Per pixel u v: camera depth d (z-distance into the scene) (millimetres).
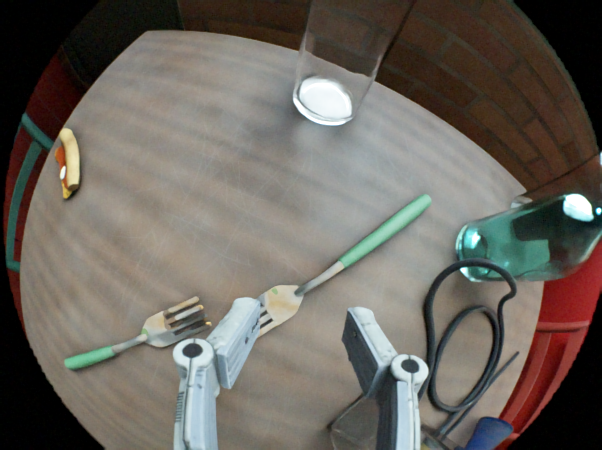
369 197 172
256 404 125
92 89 155
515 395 296
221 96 173
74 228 126
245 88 178
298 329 143
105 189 139
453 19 187
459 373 151
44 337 85
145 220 141
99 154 144
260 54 192
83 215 131
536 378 235
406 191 180
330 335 145
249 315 91
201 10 293
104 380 102
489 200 198
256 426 120
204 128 164
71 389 78
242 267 146
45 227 116
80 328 109
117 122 153
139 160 150
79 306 114
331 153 176
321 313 148
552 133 232
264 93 180
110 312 121
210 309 137
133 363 115
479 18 154
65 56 307
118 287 127
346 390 137
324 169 171
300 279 151
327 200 166
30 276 97
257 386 129
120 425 89
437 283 149
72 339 103
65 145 122
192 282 139
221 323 82
